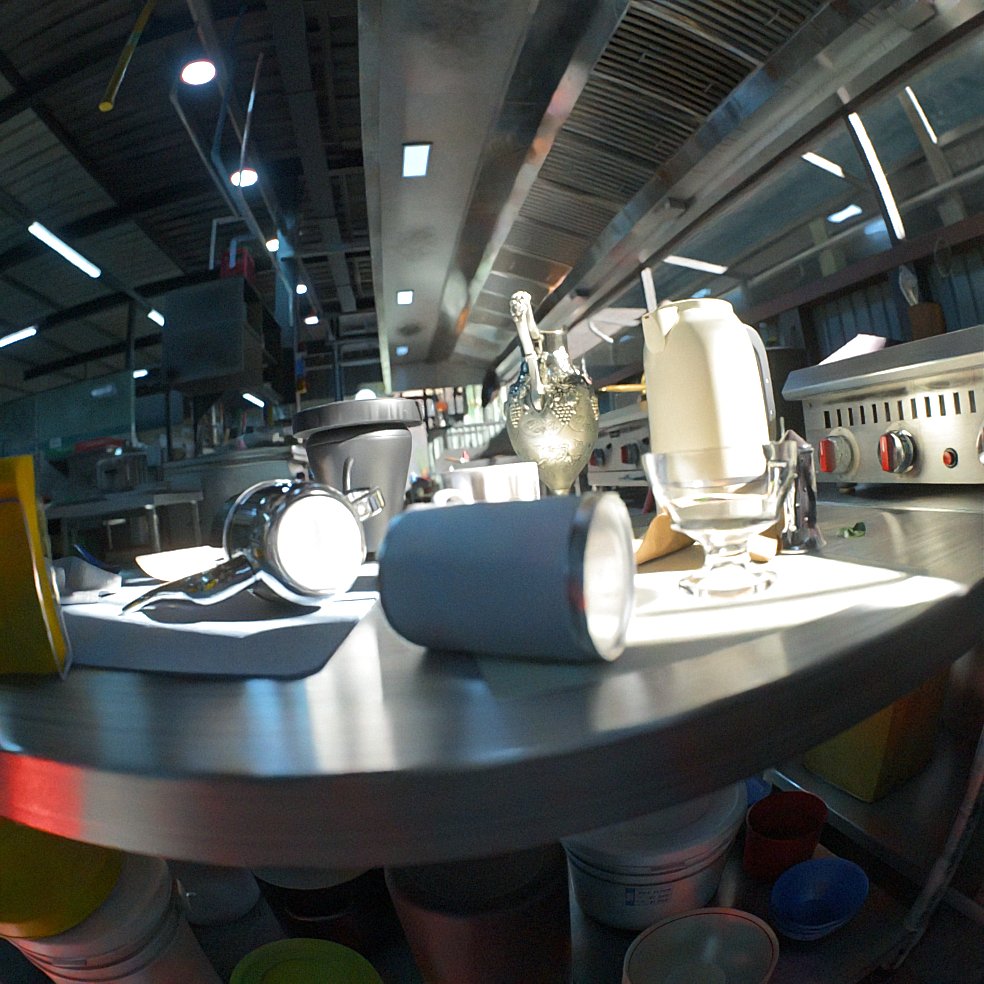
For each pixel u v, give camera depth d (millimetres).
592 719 190
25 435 4801
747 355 586
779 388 1272
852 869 432
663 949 408
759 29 1137
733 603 308
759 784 716
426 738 187
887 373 556
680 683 209
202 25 1233
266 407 3039
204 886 504
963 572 245
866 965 291
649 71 1590
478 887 351
